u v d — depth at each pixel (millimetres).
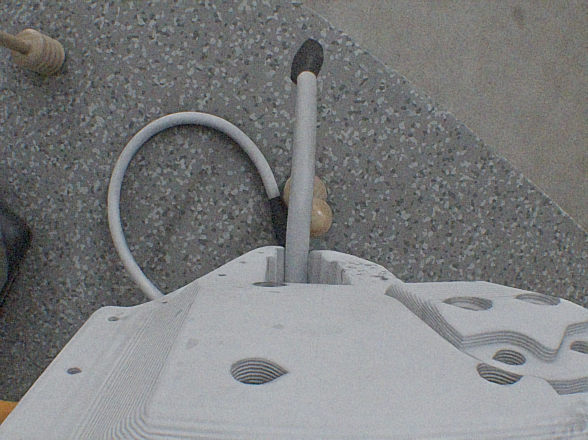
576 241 248
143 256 245
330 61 232
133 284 248
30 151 236
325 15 1088
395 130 238
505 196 244
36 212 241
